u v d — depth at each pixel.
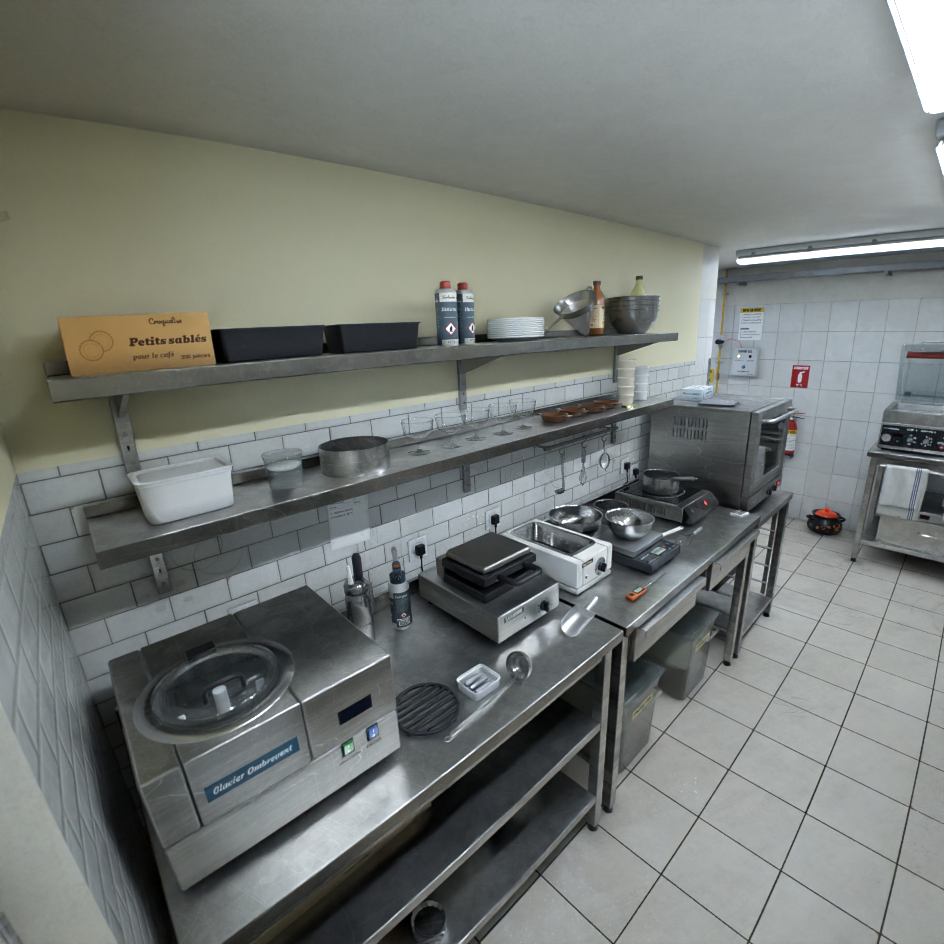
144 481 1.012
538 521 2.066
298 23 0.706
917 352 3.336
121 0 0.615
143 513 1.091
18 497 0.920
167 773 0.738
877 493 3.882
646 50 0.822
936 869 1.508
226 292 1.205
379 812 0.956
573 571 1.701
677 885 1.553
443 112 1.048
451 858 1.182
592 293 1.934
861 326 3.777
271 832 0.888
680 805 1.834
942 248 3.173
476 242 1.722
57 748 0.579
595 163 1.425
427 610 1.677
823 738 2.084
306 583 1.517
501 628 1.434
